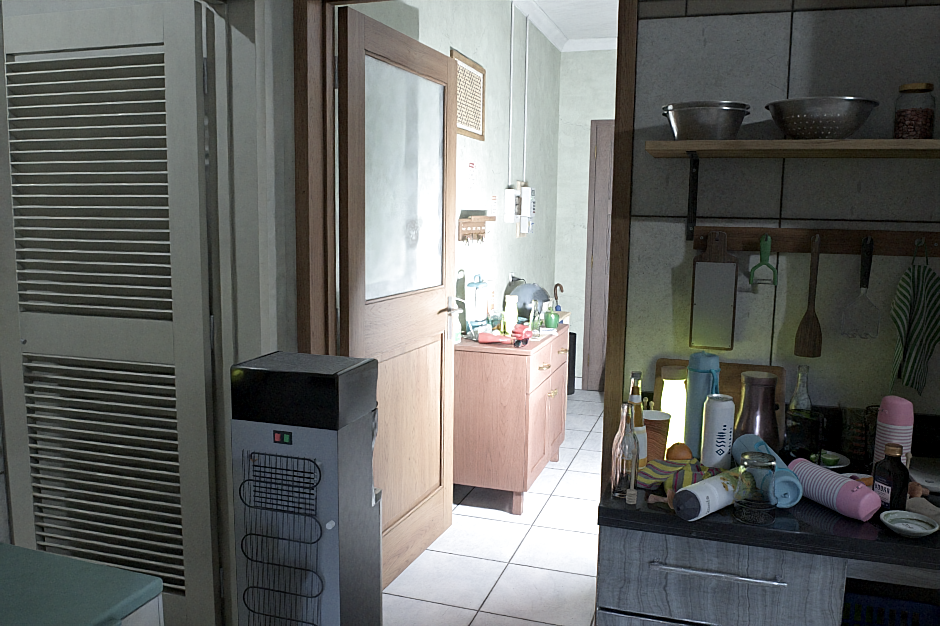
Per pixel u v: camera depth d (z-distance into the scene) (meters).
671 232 1.935
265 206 2.173
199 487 2.274
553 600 2.761
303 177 2.240
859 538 1.320
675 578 1.457
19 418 1.425
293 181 2.261
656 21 1.882
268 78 2.161
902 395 1.809
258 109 2.111
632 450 1.464
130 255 2.240
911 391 1.801
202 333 2.202
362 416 2.004
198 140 2.131
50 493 2.742
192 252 2.176
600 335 6.003
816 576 1.373
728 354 1.927
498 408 3.499
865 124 1.763
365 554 2.069
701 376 1.717
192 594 2.333
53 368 2.371
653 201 1.940
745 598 1.419
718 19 1.836
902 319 1.712
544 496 3.790
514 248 4.846
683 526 1.414
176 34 2.102
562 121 5.896
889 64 1.731
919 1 1.695
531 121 5.082
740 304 1.903
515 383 3.458
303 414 1.889
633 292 1.984
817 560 1.369
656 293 1.966
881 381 1.820
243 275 2.182
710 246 1.865
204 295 2.198
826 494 1.430
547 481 4.004
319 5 2.232
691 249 1.924
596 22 5.206
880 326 1.806
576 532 3.362
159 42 2.121
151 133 2.188
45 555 1.312
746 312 1.901
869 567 1.369
